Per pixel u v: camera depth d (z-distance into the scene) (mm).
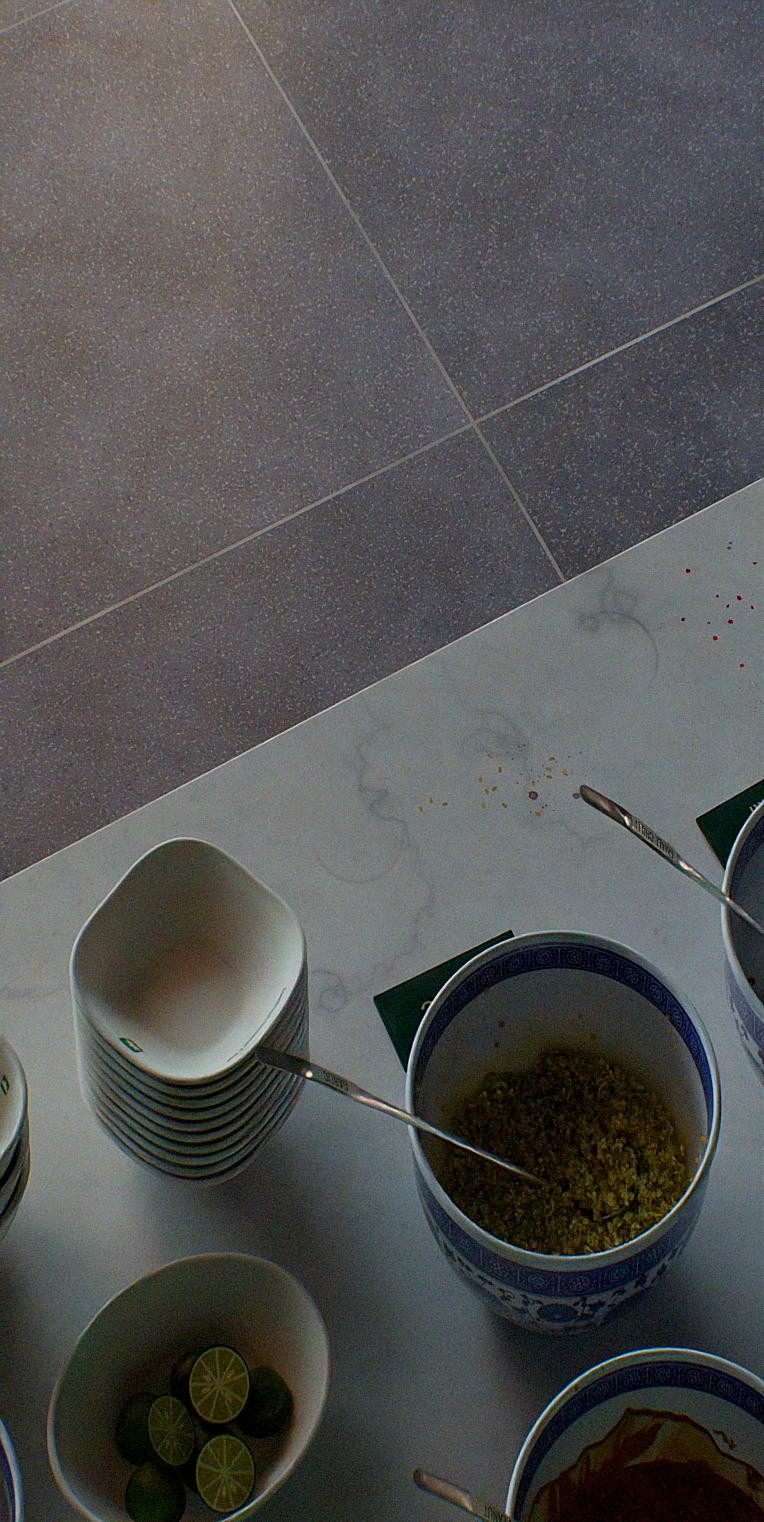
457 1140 2047
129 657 3423
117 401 3581
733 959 2088
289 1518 2029
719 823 2263
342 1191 2135
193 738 3376
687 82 3802
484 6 3858
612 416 3573
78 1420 2021
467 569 3477
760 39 3835
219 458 3545
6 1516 1962
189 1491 2020
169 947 2117
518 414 3573
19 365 3604
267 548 3489
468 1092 2125
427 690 2318
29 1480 2040
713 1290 2102
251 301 3647
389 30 3839
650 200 3717
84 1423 2024
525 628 2343
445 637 3436
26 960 2215
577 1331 2052
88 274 3665
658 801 2275
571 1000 2124
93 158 3745
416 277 3663
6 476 3533
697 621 2346
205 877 2121
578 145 3756
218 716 3389
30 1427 2057
